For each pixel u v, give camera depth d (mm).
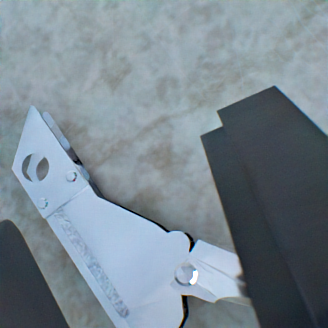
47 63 194
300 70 173
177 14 184
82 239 176
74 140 189
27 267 64
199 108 180
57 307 67
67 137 190
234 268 161
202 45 181
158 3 186
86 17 192
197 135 179
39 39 195
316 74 172
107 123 187
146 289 168
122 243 172
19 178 181
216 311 173
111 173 185
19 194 192
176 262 166
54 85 192
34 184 179
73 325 183
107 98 187
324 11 173
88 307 183
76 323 183
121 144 185
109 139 186
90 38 191
